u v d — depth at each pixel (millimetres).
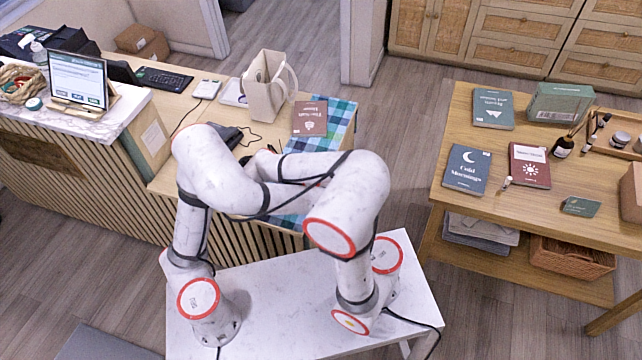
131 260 2265
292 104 1880
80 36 2025
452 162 1555
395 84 3090
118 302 2119
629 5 2436
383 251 1149
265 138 1755
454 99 1801
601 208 1430
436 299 2064
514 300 2045
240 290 1317
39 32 2068
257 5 3865
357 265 870
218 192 852
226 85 1936
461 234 1912
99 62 1346
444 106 2923
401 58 3283
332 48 3401
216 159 876
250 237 1708
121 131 1397
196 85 1991
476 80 3083
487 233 1825
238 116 1845
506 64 2984
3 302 2143
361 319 1045
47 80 1479
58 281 2205
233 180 861
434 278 2133
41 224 2435
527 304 2031
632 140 1605
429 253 1940
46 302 2134
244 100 1904
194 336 1212
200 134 925
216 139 933
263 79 1842
